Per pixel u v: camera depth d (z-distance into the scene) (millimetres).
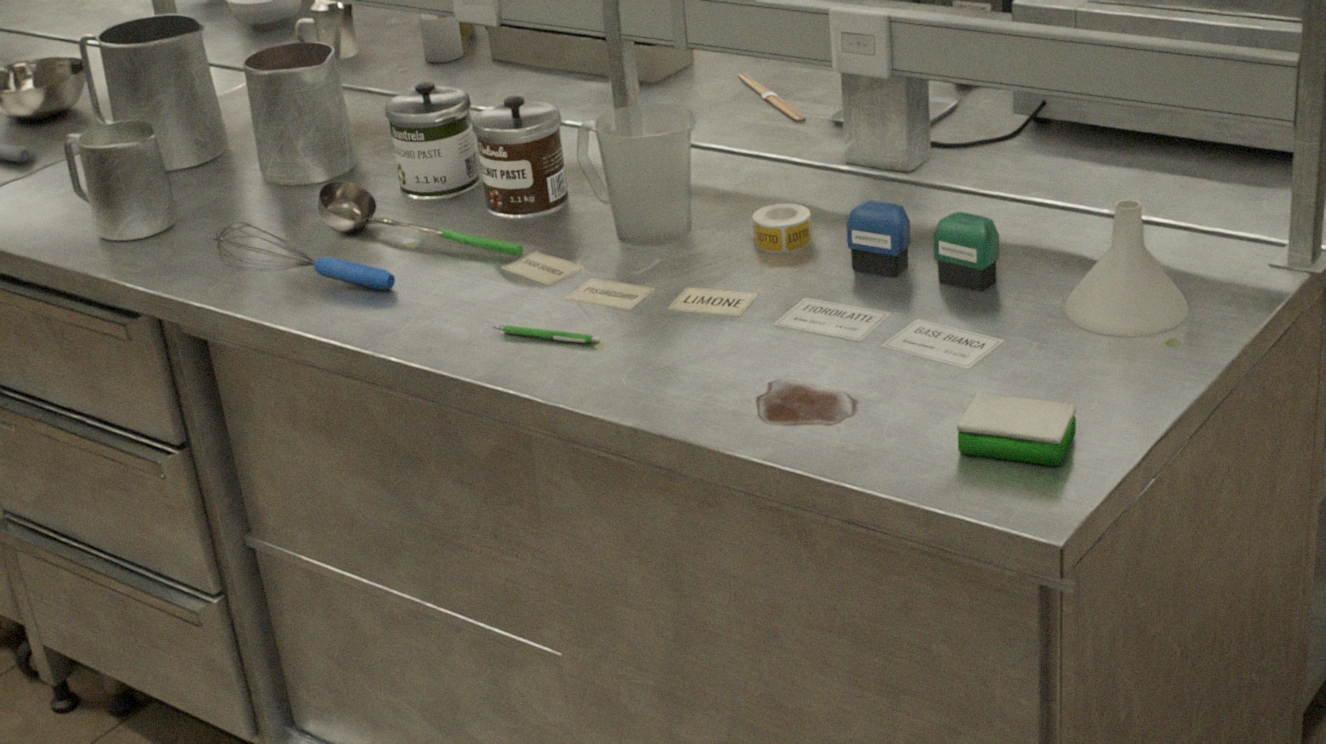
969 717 1844
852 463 1802
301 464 2416
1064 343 1985
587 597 2127
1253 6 2378
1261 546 2135
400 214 2499
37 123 3005
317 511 2440
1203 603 2003
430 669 2436
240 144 2818
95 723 3057
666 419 1917
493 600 2289
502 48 3054
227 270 2381
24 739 3036
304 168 2620
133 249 2476
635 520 2021
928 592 1806
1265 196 2283
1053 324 2027
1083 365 1937
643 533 2022
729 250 2289
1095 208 2300
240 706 2676
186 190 2660
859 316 2087
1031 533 1663
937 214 2328
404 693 2498
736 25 2437
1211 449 1920
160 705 3085
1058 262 2168
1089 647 1749
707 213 2401
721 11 2442
